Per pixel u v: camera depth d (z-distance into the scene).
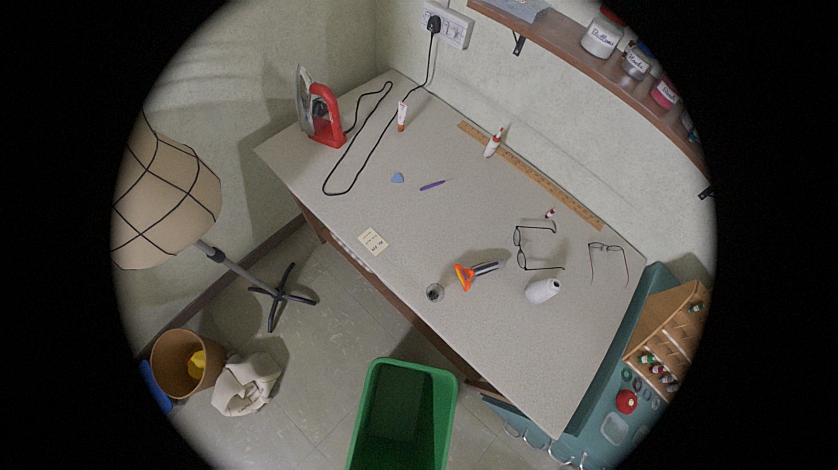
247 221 1.170
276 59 0.769
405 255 0.718
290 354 1.248
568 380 0.625
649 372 0.598
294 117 0.990
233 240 1.175
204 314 1.269
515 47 0.678
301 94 0.701
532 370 0.628
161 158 0.418
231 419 1.093
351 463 0.712
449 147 0.892
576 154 0.773
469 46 0.773
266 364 1.165
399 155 0.856
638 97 0.421
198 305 1.238
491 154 0.866
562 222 0.816
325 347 1.280
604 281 0.748
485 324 0.664
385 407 1.197
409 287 0.683
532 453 1.164
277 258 1.434
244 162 0.949
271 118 0.912
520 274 0.730
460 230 0.766
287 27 0.718
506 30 0.664
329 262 1.456
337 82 1.028
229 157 0.883
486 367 0.622
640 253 0.818
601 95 0.611
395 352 1.305
